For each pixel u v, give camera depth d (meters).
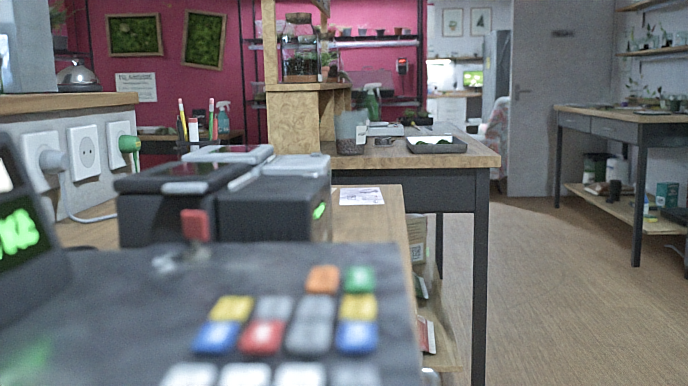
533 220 4.817
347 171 1.810
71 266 0.457
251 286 0.396
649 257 3.759
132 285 0.403
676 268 3.531
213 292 0.386
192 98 4.408
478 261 1.825
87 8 3.831
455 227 4.639
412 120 3.020
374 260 0.449
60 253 0.413
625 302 3.012
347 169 1.809
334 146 2.104
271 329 0.306
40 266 0.387
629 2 5.132
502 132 5.838
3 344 0.317
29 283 0.371
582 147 5.673
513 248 4.024
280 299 0.349
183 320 0.340
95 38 4.374
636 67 4.998
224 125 4.042
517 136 5.672
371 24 4.232
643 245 4.031
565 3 5.443
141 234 0.594
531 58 5.539
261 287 0.394
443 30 10.227
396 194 1.063
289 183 0.638
